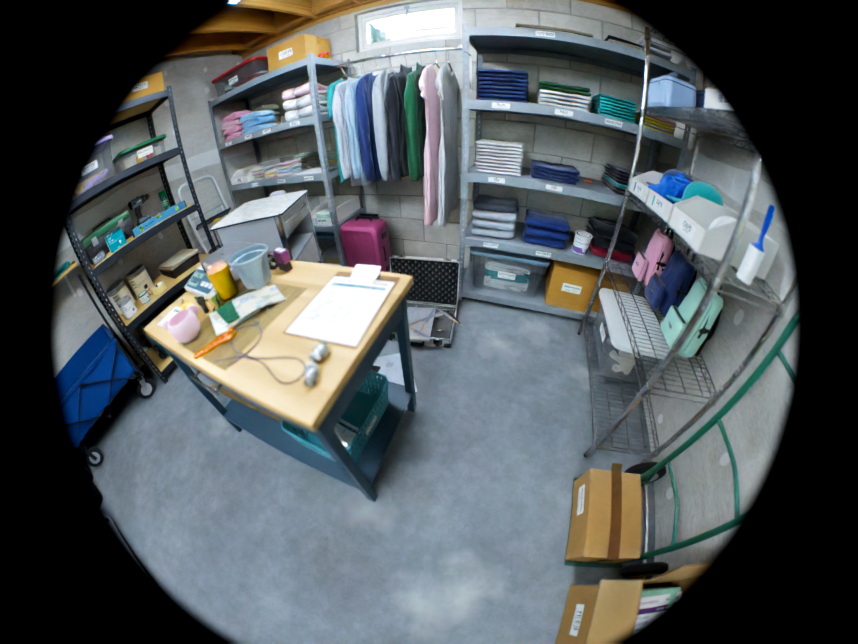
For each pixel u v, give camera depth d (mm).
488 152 1362
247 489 988
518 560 784
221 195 1931
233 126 1624
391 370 1537
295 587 694
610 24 808
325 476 1073
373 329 681
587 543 672
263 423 1086
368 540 871
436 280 1776
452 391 1418
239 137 1632
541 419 1257
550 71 1193
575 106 1076
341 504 980
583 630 423
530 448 1147
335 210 1878
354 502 990
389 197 2166
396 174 1517
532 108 1072
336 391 554
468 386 1438
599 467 1029
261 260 814
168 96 890
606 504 763
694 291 719
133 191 1189
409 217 2232
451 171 1634
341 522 922
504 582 725
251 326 704
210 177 1800
